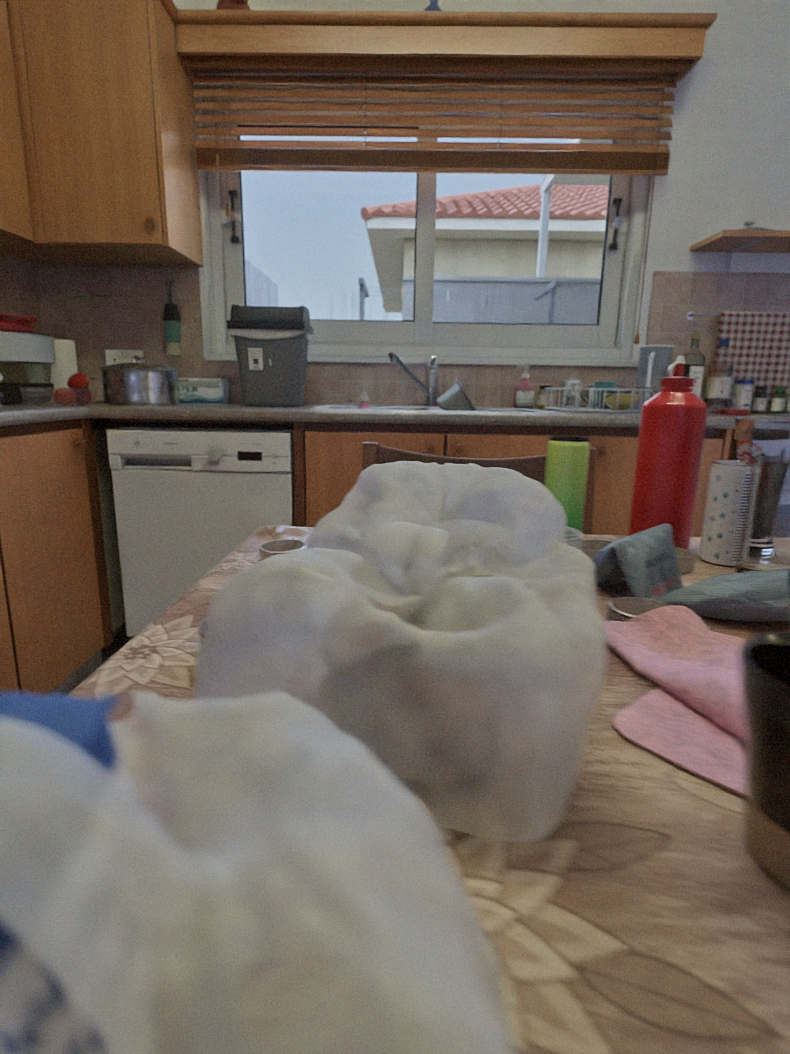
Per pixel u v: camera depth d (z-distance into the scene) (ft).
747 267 7.406
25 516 5.091
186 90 6.822
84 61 6.018
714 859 0.912
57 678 5.618
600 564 2.074
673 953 0.758
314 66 6.681
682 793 1.062
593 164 6.994
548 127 7.421
